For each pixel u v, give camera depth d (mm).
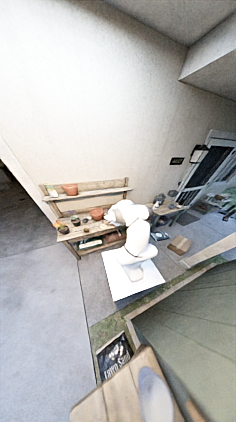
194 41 691
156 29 629
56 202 1244
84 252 1521
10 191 3892
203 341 346
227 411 180
